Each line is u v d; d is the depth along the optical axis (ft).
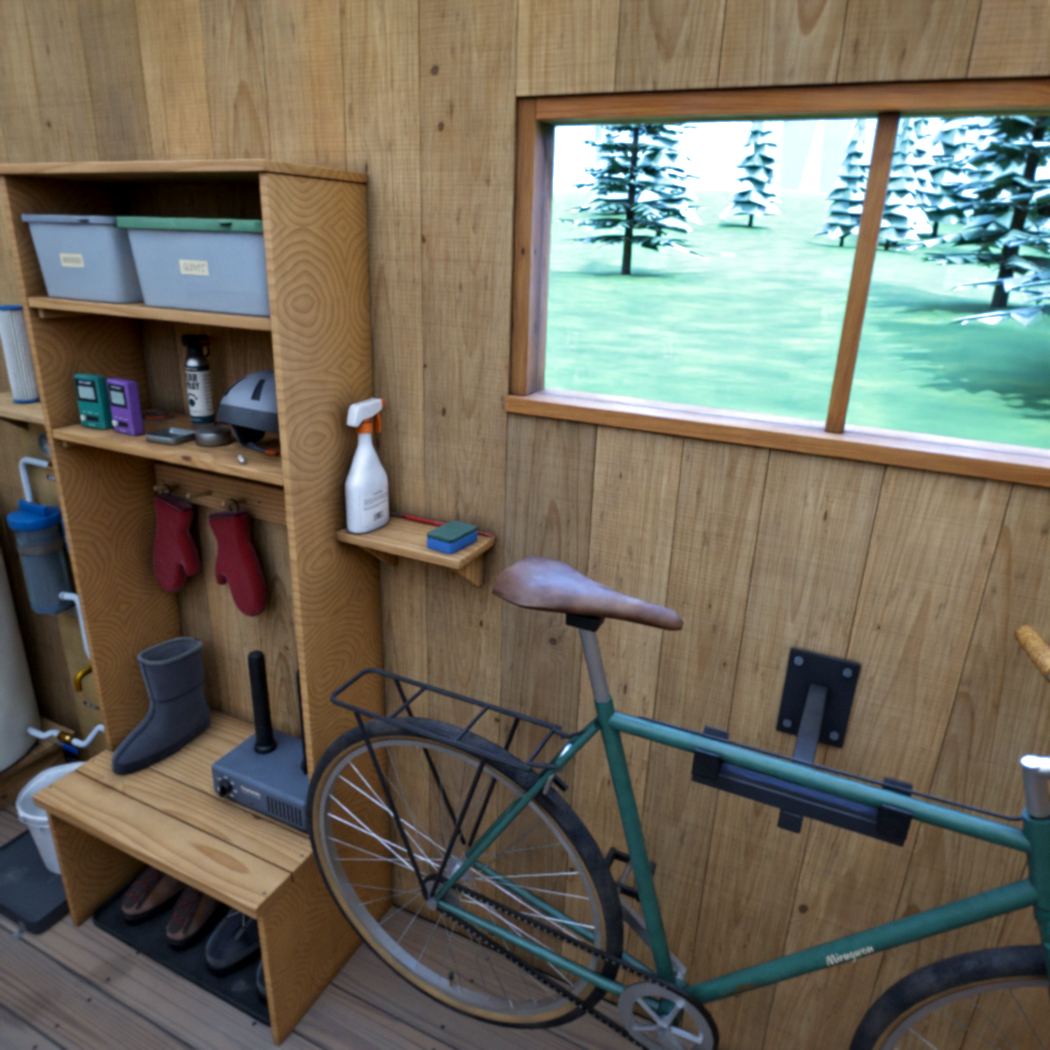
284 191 4.244
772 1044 5.573
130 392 5.407
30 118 5.975
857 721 4.535
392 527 5.336
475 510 5.267
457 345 4.934
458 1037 5.851
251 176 4.539
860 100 3.617
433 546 4.969
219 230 4.396
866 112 3.678
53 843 6.330
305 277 4.518
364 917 5.246
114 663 6.499
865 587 4.275
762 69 3.725
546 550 5.116
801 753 3.923
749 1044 5.669
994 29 3.296
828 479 4.185
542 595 3.577
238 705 7.105
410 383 5.181
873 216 3.810
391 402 5.297
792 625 4.529
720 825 5.184
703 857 5.327
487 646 5.590
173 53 5.199
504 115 4.345
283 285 4.369
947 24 3.361
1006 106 3.387
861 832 3.379
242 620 6.705
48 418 5.595
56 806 5.979
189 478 6.344
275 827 5.860
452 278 4.803
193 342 5.606
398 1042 5.797
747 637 4.678
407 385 5.196
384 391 5.294
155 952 6.426
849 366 4.070
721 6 3.717
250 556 6.098
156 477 6.523
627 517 4.783
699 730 5.027
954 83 3.441
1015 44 3.281
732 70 3.782
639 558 4.834
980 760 4.289
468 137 4.477
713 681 4.872
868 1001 5.100
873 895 4.841
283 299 4.389
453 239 4.718
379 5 4.465
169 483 6.473
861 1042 3.725
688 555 4.682
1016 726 4.148
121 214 5.818
